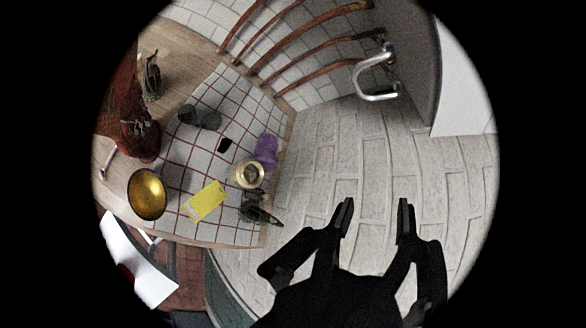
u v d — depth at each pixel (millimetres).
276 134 456
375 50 199
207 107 257
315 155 400
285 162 480
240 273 388
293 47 265
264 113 415
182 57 156
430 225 121
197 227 217
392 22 53
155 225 127
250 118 369
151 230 114
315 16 153
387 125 266
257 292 291
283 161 478
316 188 346
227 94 301
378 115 295
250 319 218
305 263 263
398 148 230
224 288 409
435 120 92
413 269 100
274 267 67
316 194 338
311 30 200
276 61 323
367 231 212
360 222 234
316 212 316
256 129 387
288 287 52
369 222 220
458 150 103
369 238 202
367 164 274
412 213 61
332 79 355
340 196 291
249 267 371
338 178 316
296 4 110
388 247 166
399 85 128
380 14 60
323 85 391
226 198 295
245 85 349
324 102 480
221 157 293
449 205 99
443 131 95
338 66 272
